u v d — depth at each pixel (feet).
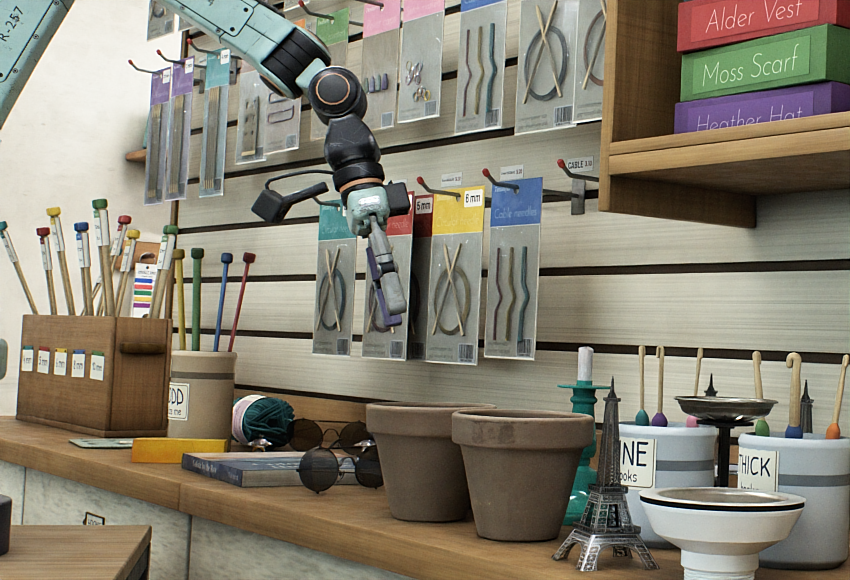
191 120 8.321
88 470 5.453
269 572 4.336
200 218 8.125
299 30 4.288
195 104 8.293
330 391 6.811
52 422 7.087
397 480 3.994
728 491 3.322
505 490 3.640
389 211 4.195
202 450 5.467
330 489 4.748
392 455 3.990
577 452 3.727
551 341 5.493
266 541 4.366
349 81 4.256
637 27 4.356
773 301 4.593
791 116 3.821
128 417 6.609
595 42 4.927
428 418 3.932
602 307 5.265
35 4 4.064
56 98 12.714
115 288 13.026
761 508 3.018
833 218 4.419
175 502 4.804
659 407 3.717
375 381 6.493
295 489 4.706
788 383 4.517
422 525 3.931
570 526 4.034
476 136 6.041
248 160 7.102
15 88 4.078
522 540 3.670
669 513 3.045
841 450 3.425
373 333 5.964
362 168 4.208
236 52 4.299
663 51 4.423
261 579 4.374
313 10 7.223
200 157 8.185
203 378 5.737
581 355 4.228
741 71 3.975
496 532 3.670
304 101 7.230
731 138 3.866
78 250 6.901
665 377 4.969
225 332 7.826
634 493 3.673
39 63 12.625
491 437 3.605
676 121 4.157
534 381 5.558
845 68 3.764
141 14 13.225
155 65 13.302
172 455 5.437
